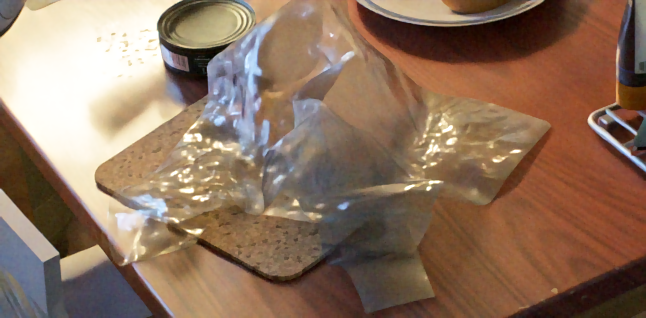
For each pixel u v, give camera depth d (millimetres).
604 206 1430
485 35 1630
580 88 1556
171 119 1556
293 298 1372
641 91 1494
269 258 1404
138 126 1559
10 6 1083
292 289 1380
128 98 1593
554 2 1664
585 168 1470
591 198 1439
